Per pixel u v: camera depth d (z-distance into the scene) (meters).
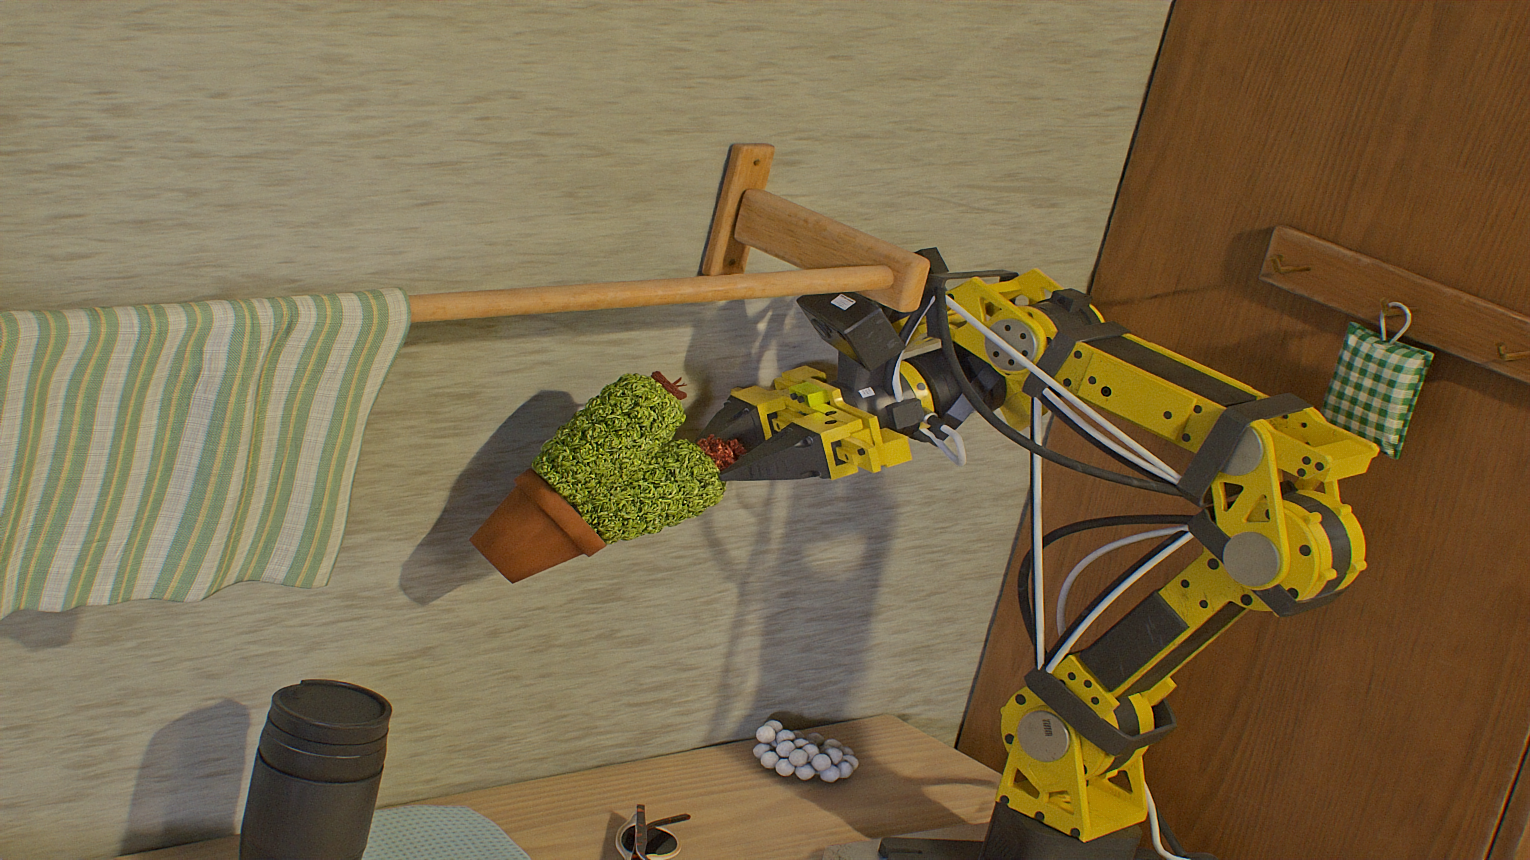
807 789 2.609
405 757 2.452
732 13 2.337
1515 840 2.491
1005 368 2.368
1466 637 2.501
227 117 2.100
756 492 2.572
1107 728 2.370
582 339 2.382
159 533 1.984
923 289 2.436
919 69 2.483
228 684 2.309
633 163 2.339
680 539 2.540
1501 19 2.425
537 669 2.501
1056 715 2.392
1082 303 2.388
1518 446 2.452
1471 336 2.456
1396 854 2.565
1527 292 2.434
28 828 2.250
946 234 2.583
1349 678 2.579
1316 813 2.614
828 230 2.342
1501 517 2.469
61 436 1.908
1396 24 2.488
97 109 2.035
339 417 2.025
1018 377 2.375
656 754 2.631
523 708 2.510
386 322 2.019
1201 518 2.288
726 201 2.398
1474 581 2.491
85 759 2.255
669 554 2.539
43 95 2.006
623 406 2.300
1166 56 2.640
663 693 2.605
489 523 2.325
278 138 2.132
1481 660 2.494
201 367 1.944
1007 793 2.429
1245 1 2.581
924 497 2.705
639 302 2.157
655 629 2.566
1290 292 2.580
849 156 2.476
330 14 2.116
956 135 2.541
